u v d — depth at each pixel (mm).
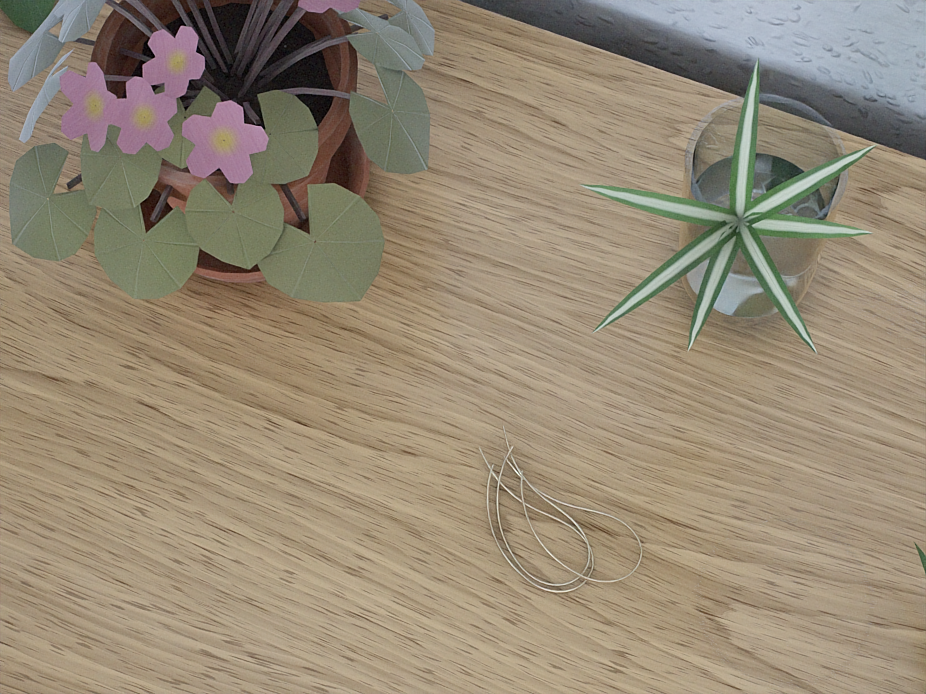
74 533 871
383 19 863
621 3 967
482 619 854
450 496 875
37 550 868
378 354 901
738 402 890
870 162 934
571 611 855
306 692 843
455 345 902
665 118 944
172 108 785
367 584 861
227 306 910
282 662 848
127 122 790
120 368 899
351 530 870
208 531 870
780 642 849
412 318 907
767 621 853
